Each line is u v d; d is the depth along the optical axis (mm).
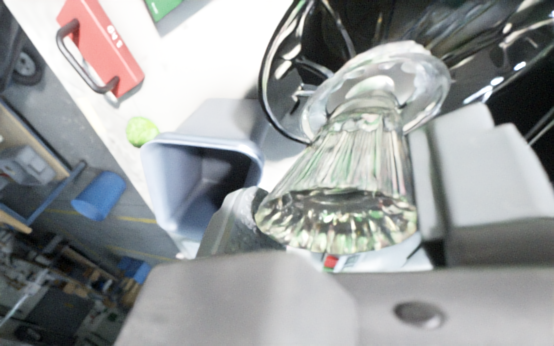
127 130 380
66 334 10000
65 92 1313
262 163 215
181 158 315
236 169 376
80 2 239
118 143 445
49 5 274
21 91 1456
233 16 216
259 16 209
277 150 320
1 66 993
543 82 174
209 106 274
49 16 285
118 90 314
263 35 219
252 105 260
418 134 55
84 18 251
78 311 10201
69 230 4261
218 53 247
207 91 287
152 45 267
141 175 509
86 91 365
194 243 687
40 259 8239
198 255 88
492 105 195
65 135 1680
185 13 229
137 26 256
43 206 1720
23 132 1515
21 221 1629
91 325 11153
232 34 228
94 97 369
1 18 796
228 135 232
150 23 248
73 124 1533
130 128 372
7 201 4236
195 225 394
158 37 257
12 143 1716
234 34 227
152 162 273
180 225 403
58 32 244
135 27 257
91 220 3197
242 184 400
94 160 1817
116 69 288
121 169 1774
